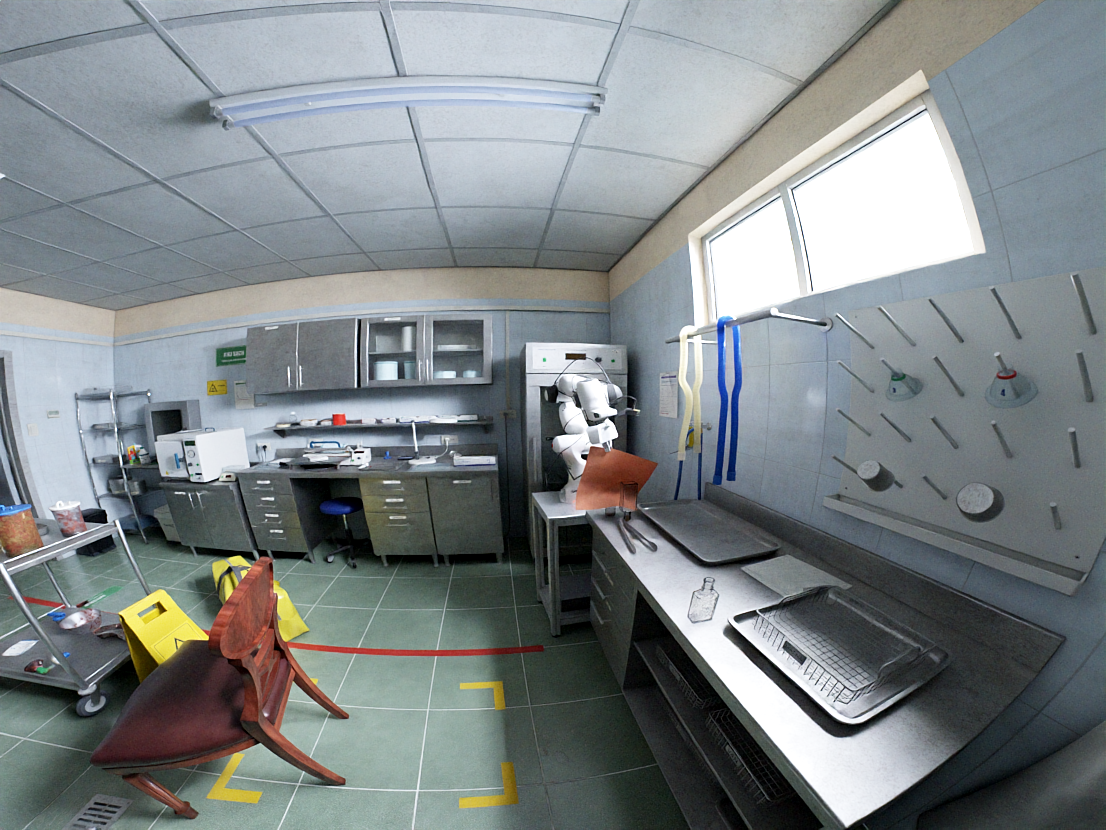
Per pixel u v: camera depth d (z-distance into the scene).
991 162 0.273
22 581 0.917
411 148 0.945
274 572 1.897
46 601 0.861
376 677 1.115
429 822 0.469
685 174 1.185
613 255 2.296
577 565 2.363
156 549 1.811
